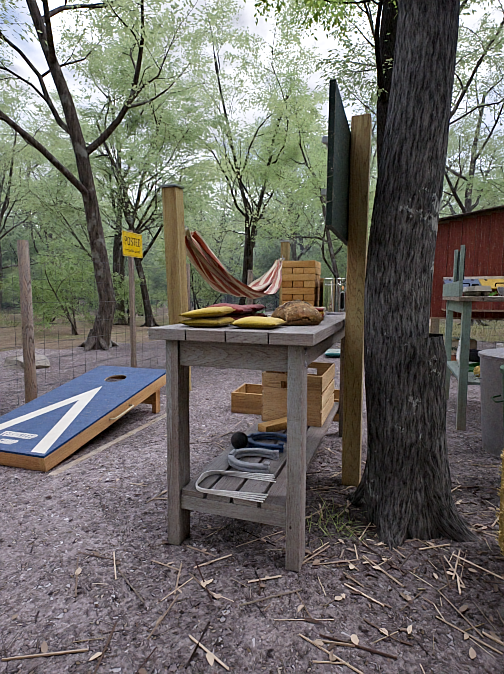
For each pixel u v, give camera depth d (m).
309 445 1.902
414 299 1.559
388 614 1.183
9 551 1.466
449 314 3.537
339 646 1.076
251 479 1.551
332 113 1.391
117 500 1.813
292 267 2.443
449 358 3.567
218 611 1.188
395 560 1.417
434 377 1.517
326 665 1.023
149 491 1.894
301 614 1.179
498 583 1.317
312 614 1.179
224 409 3.233
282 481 1.536
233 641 1.089
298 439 1.309
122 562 1.400
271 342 1.268
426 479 1.543
